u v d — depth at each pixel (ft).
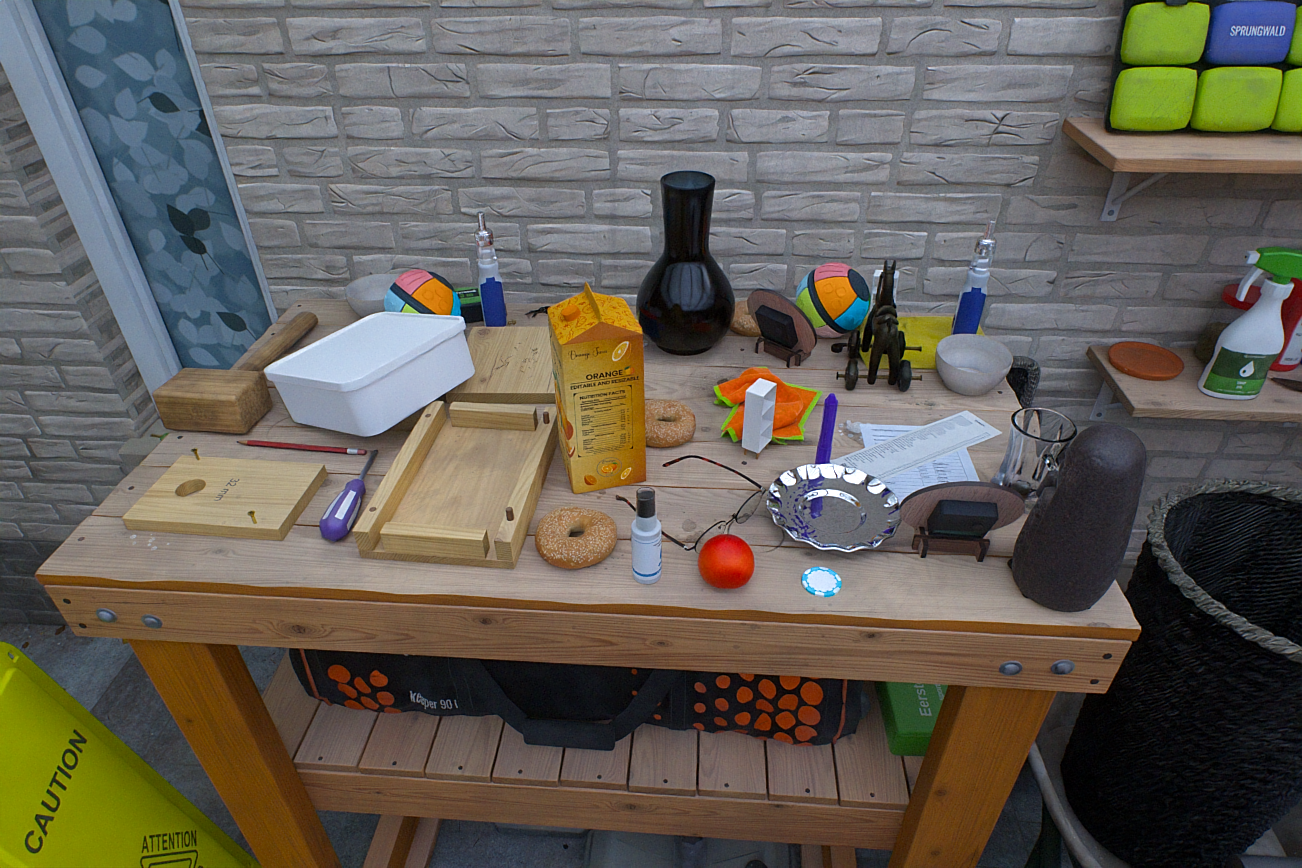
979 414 3.507
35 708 3.452
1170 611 3.324
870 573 2.742
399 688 3.787
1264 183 4.027
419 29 3.907
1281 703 3.100
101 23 4.359
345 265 4.697
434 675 3.663
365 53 3.992
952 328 3.998
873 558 2.800
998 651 2.650
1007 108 3.918
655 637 2.742
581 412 2.886
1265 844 4.164
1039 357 4.691
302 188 4.428
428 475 3.141
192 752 5.941
